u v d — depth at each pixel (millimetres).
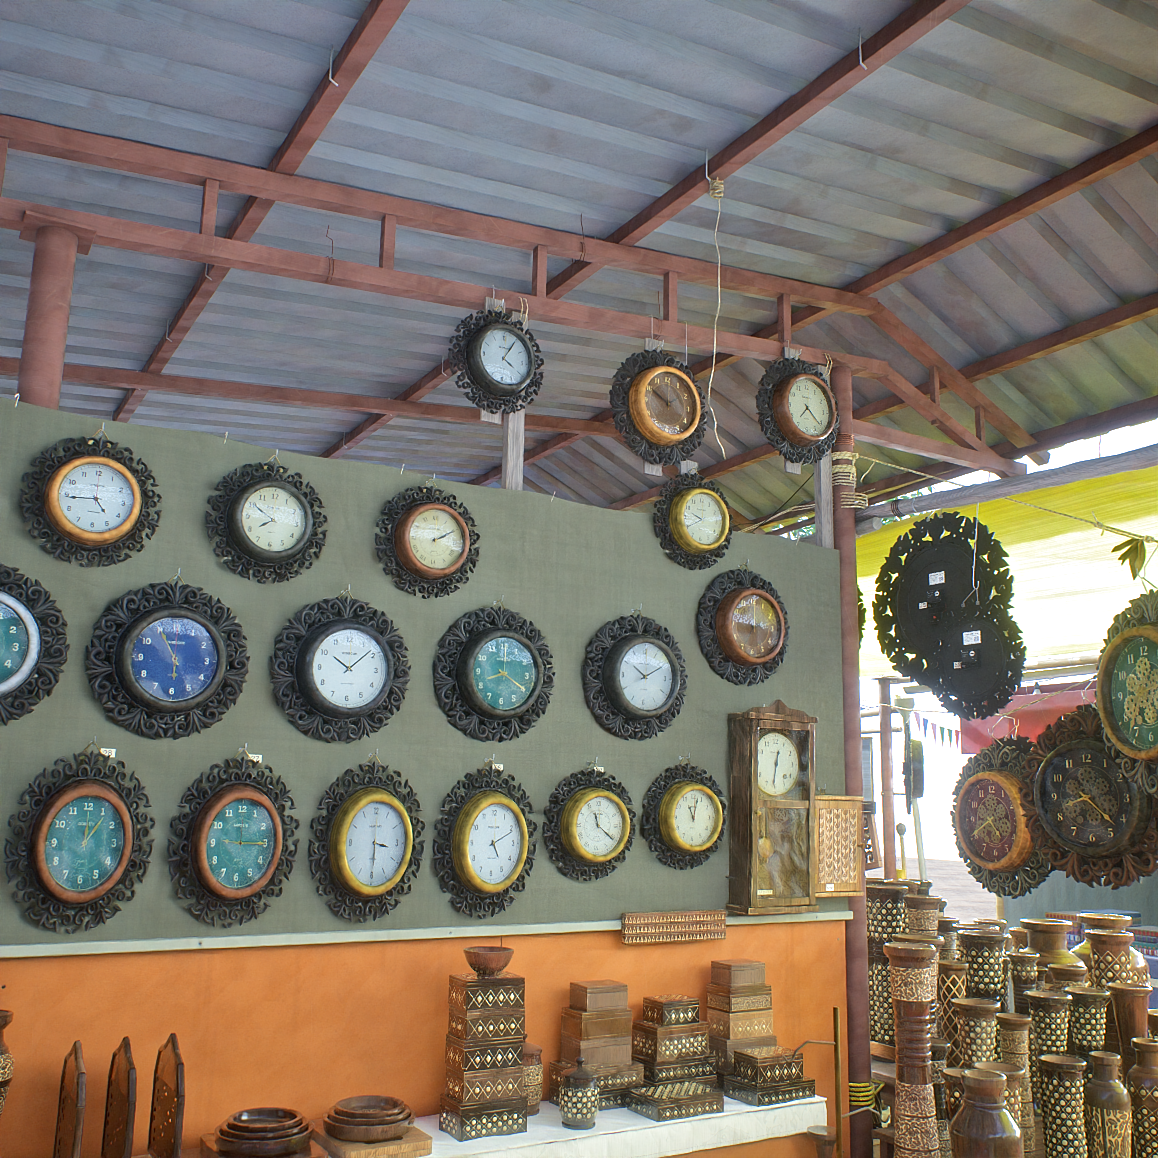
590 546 3174
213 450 2663
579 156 3006
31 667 2322
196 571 2599
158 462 2593
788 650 3495
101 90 2630
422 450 5911
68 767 2396
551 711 3026
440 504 2859
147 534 2528
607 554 3200
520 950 2886
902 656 3662
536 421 5149
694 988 3140
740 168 3162
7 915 2293
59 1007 2330
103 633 2443
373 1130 2359
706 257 3695
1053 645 6601
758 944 3278
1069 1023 3619
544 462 6127
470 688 2825
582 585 3140
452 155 2959
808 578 3587
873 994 4009
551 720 3022
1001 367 4064
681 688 3221
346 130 2809
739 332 4410
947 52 2643
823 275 3905
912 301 4043
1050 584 5019
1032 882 4021
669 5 2408
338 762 2701
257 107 2685
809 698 3509
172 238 2714
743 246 3656
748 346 3638
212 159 2797
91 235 2598
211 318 3935
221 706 2580
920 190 3324
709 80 2694
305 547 2708
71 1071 2189
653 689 3135
